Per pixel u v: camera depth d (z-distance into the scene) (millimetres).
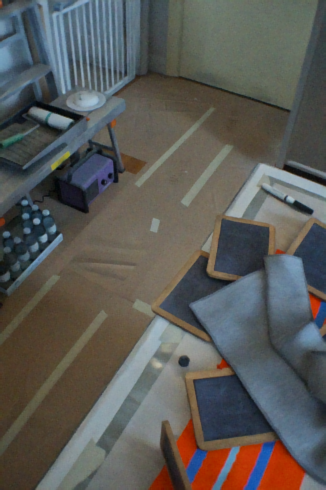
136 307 1840
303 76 2034
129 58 2982
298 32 2495
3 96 1745
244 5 2545
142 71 3172
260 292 793
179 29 2884
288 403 654
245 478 586
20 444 1446
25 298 1855
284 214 947
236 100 2980
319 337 708
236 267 831
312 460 601
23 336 1733
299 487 578
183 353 722
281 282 795
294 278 804
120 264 1995
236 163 2503
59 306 1834
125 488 577
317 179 2438
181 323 753
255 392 668
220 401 661
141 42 2989
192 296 794
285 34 2547
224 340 733
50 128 1839
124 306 1846
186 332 749
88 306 1839
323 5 1746
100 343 1727
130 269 1977
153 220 2181
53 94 2053
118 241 2086
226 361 708
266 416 642
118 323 1790
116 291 1894
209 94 3020
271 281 795
